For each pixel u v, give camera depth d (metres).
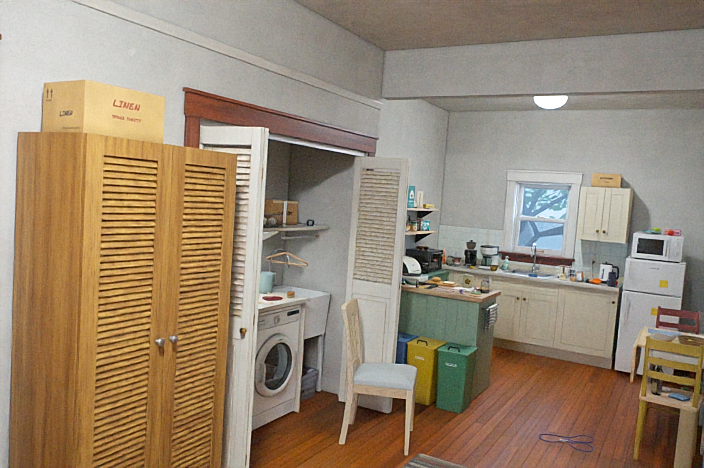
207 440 2.710
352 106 4.376
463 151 7.580
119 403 2.244
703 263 6.263
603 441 4.306
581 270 6.528
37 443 2.210
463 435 4.236
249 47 3.325
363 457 3.768
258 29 3.377
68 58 2.386
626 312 6.067
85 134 2.013
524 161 7.189
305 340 5.064
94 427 2.165
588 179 6.822
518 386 5.476
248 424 3.013
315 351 5.014
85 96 2.110
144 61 2.711
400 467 3.664
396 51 4.675
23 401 2.248
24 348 2.234
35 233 2.176
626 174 6.617
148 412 2.369
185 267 2.472
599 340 6.288
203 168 2.512
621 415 4.886
